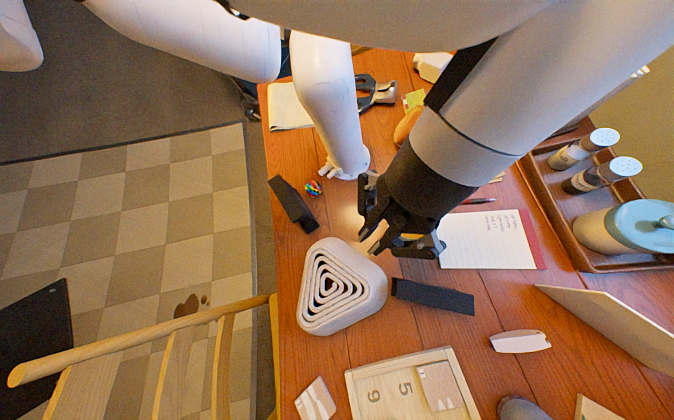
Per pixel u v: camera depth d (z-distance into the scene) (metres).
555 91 0.109
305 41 0.296
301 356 0.480
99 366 0.438
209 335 1.265
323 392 0.448
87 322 1.393
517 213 0.486
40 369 0.386
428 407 0.423
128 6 0.232
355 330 0.476
